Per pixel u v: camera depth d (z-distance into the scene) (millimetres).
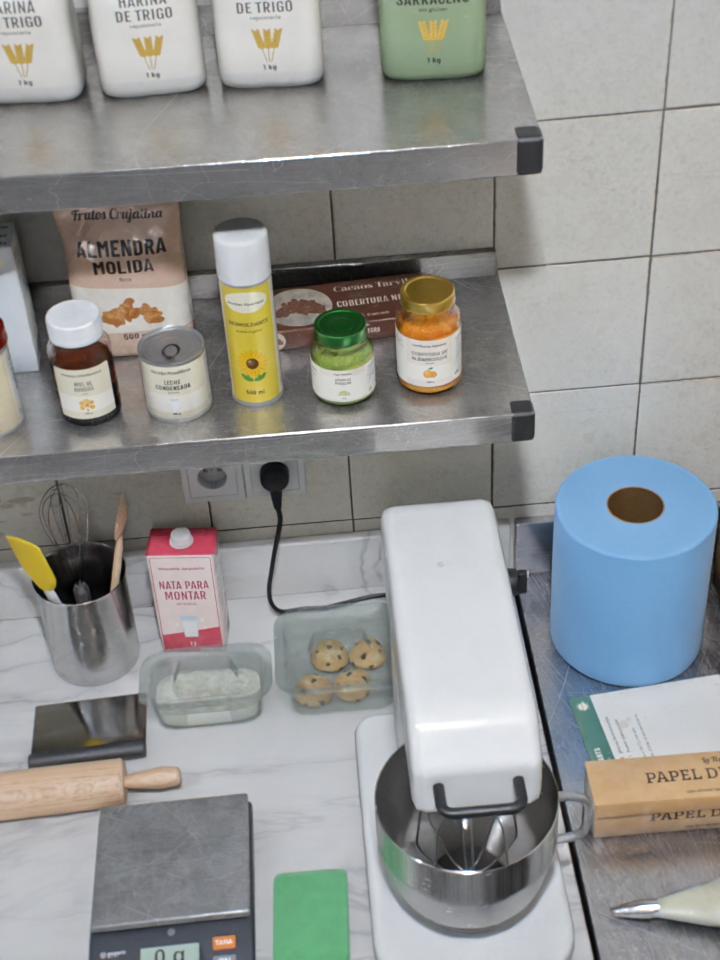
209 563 2130
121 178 1560
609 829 1962
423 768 1574
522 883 1723
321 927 1863
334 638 2251
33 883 1957
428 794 1593
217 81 1692
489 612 1685
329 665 2180
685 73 1869
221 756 2095
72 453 1769
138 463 1785
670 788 1943
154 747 2112
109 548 2184
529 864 1710
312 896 1896
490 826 1852
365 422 1785
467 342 1897
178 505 2221
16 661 2245
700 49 1852
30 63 1637
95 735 2125
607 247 2010
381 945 1820
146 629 2282
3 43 1624
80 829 2016
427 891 1722
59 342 1733
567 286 2042
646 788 1944
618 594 2054
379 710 2144
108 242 1814
